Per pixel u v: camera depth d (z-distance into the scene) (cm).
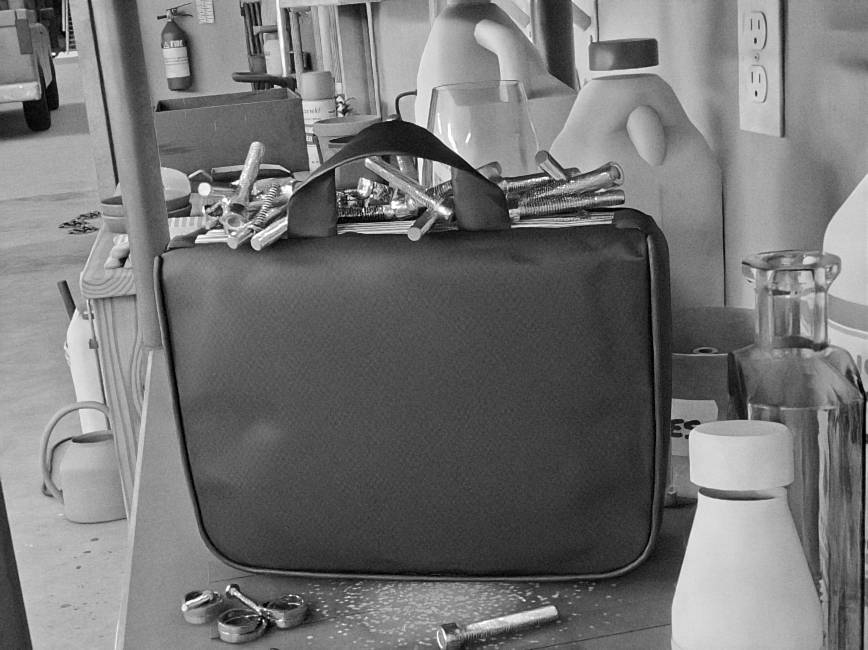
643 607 57.4
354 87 284.0
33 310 541.7
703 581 38.5
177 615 60.6
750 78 92.5
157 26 594.5
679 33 106.3
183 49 589.3
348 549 60.9
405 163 60.4
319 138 226.7
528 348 55.9
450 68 95.9
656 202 76.4
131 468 177.0
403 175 58.5
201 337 59.4
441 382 57.1
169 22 586.9
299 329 57.8
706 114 102.9
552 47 109.6
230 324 58.6
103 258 179.2
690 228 77.4
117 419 174.8
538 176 58.2
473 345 56.3
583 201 56.6
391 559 60.7
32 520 311.9
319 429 58.9
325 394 58.4
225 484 61.4
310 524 60.7
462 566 60.1
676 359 66.9
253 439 60.1
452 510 58.8
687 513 67.0
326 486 59.8
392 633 57.1
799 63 85.9
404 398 57.7
